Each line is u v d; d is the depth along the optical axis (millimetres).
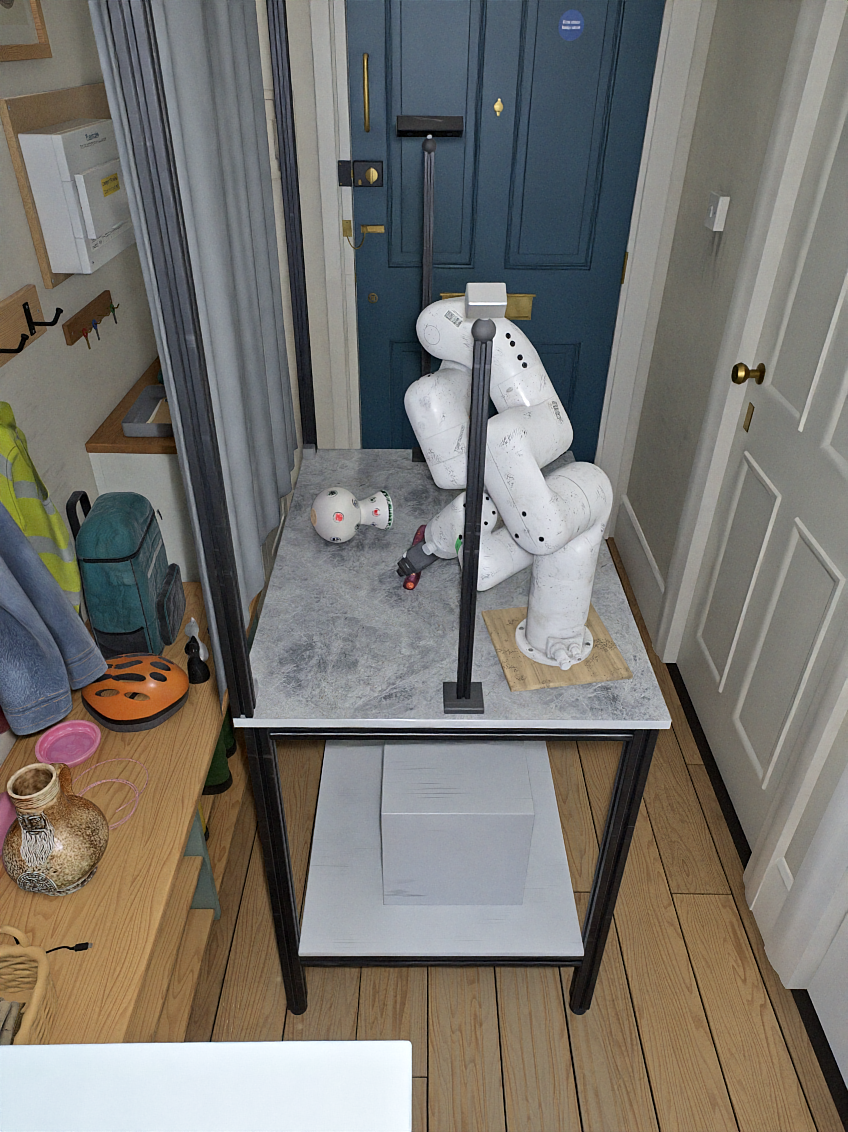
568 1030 1625
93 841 1322
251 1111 476
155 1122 471
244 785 2073
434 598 1395
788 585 1791
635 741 1193
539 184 2484
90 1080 489
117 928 1312
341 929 1549
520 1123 1485
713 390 2114
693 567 2357
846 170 1578
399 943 1527
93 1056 500
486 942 1531
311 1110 477
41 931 1307
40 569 1193
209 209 1064
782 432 1831
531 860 1683
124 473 2028
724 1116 1501
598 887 1405
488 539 1208
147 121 726
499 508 1087
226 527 984
